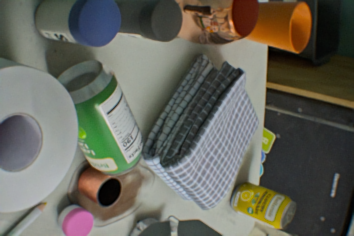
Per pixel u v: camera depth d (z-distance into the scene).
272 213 0.655
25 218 0.379
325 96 1.128
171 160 0.462
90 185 0.417
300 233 1.353
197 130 0.474
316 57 1.409
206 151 0.495
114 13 0.309
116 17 0.312
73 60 0.389
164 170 0.467
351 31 1.562
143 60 0.465
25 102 0.254
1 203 0.254
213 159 0.509
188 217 0.624
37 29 0.343
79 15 0.287
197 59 0.532
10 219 0.369
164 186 0.555
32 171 0.271
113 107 0.358
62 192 0.417
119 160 0.387
